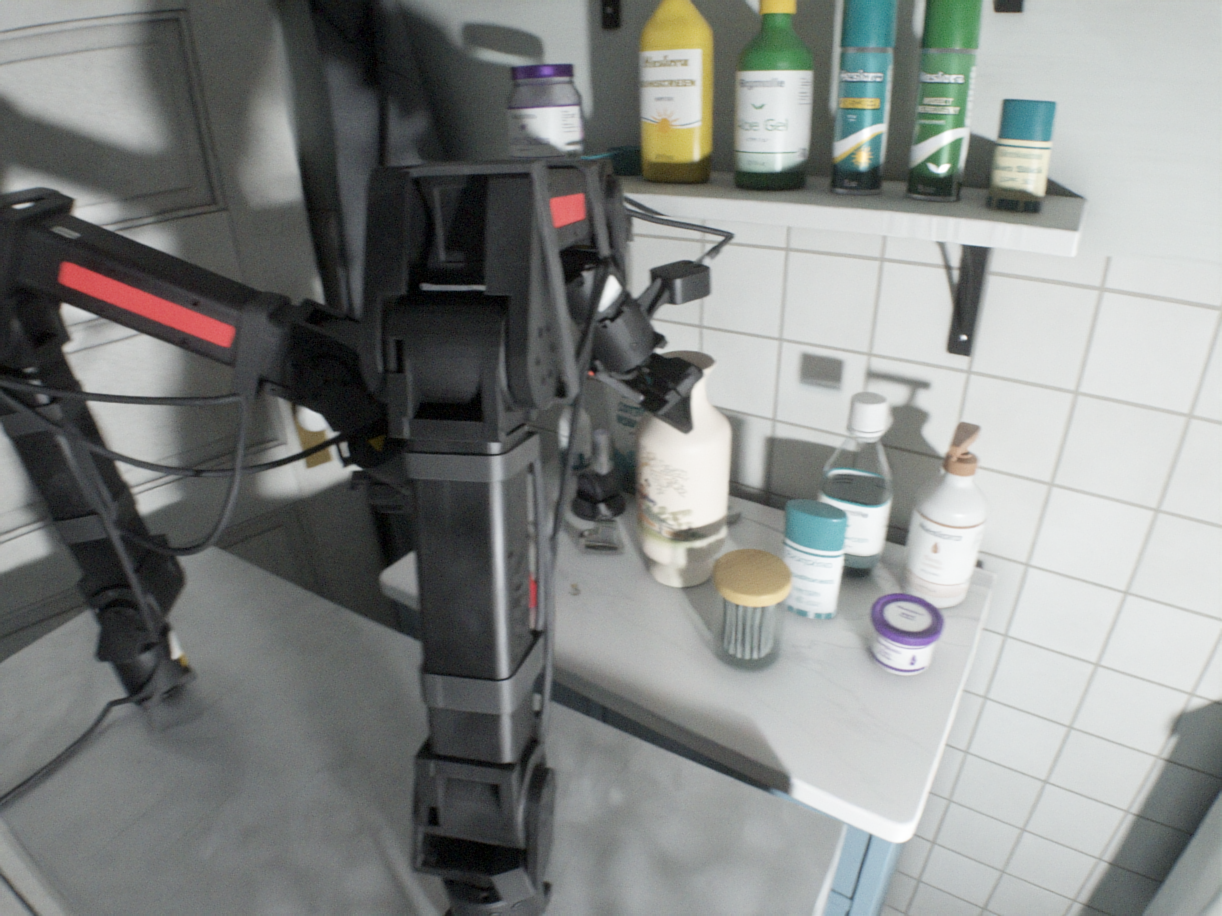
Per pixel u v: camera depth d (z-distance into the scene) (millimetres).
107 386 881
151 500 961
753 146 644
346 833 507
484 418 333
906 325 765
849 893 611
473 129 985
